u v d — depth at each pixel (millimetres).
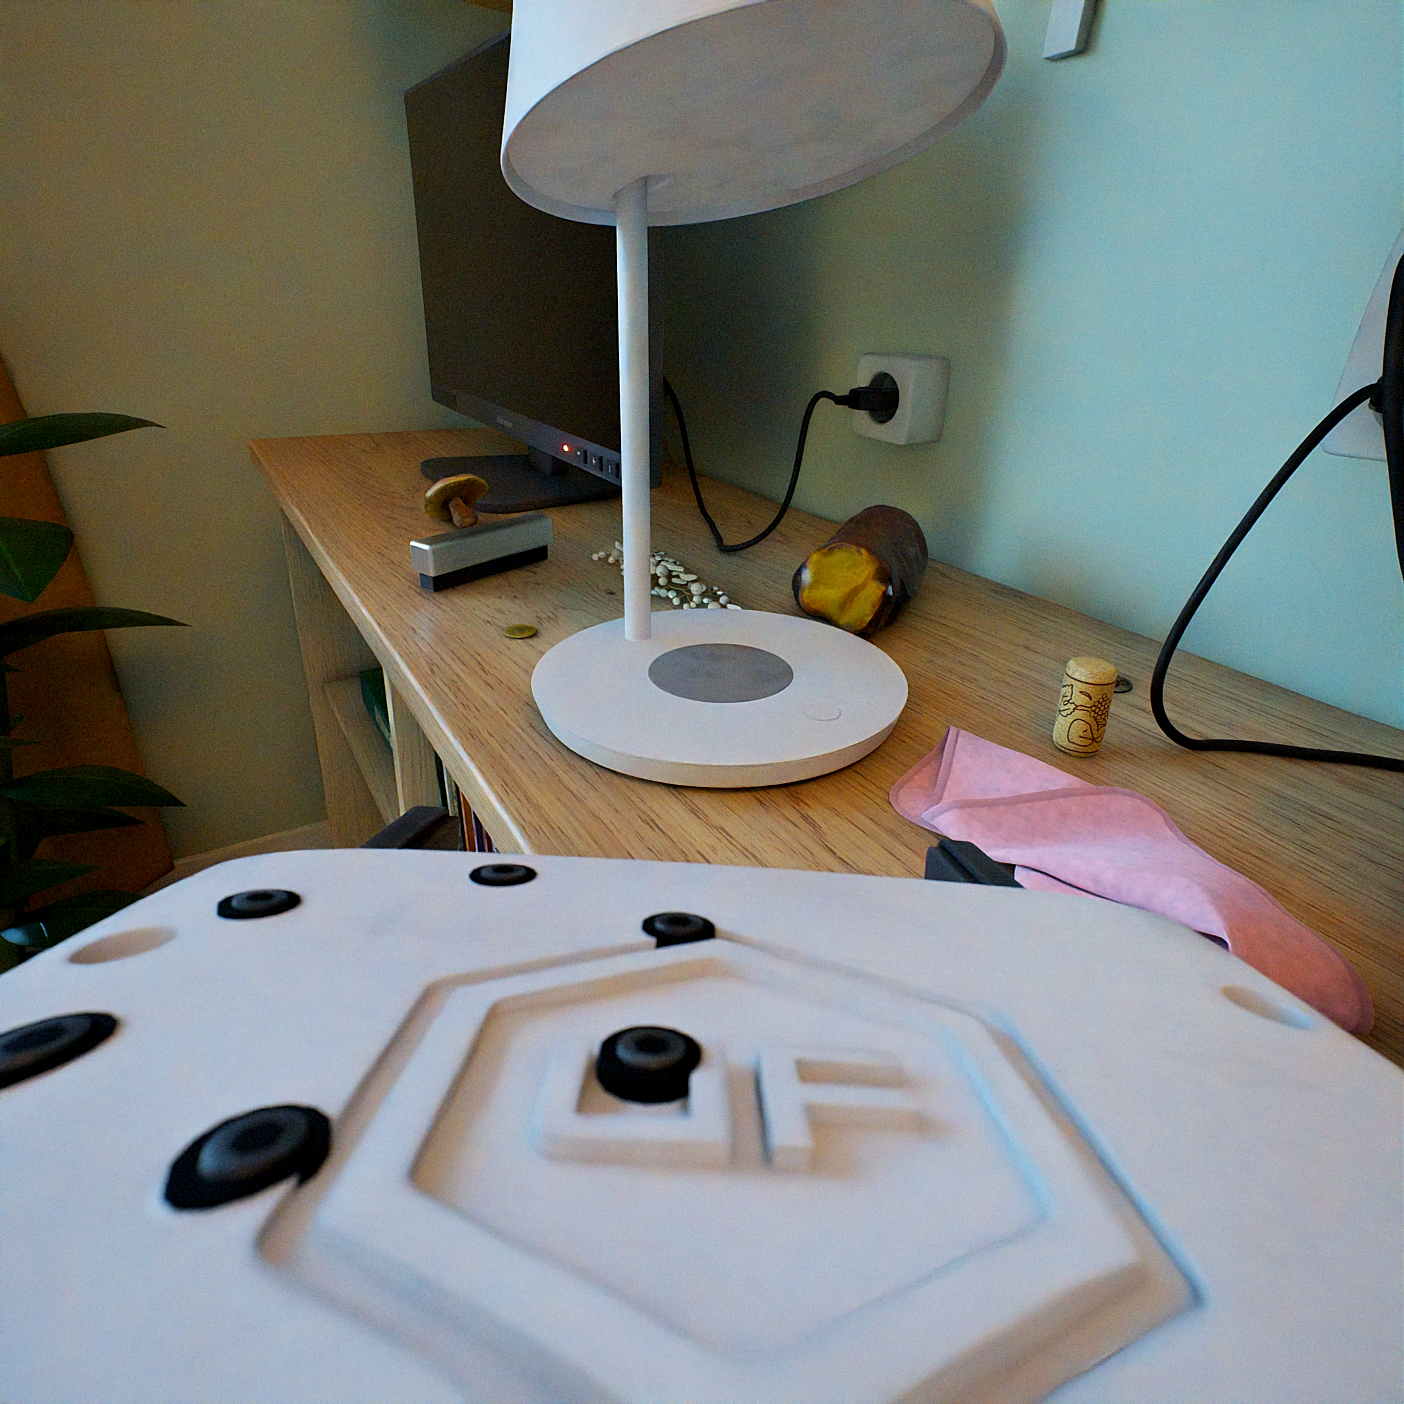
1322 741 428
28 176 1046
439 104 862
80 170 1061
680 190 407
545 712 391
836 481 816
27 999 55
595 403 678
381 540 689
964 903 79
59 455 1125
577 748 379
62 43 1037
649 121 326
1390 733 440
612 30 261
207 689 1307
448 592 582
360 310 1250
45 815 908
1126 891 276
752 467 931
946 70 331
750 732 378
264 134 1128
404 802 682
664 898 73
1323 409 466
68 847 1165
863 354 702
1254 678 498
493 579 611
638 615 467
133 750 1235
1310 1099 53
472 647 498
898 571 546
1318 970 252
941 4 283
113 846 1230
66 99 1045
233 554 1266
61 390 1106
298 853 80
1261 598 509
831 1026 55
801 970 61
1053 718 441
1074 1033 56
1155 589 565
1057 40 545
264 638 1327
